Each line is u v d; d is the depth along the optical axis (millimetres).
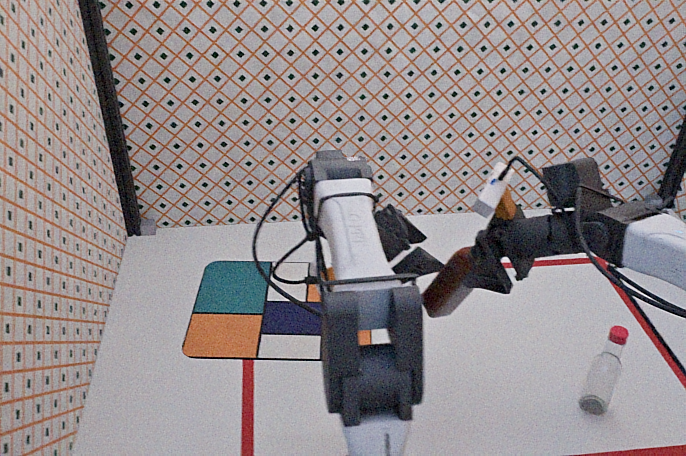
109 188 1296
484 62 1326
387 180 1463
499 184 869
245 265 1356
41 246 900
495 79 1351
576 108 1413
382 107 1358
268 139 1370
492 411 1062
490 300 1285
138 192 1407
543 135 1443
